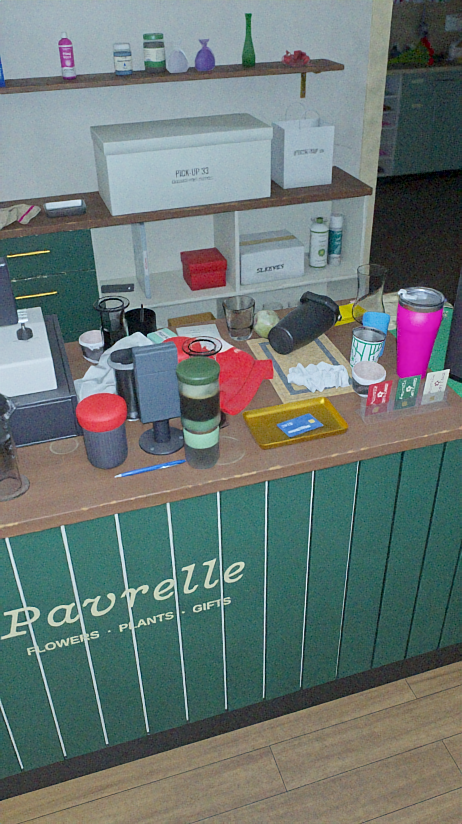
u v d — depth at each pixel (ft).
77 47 8.955
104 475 4.574
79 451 4.792
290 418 5.056
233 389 5.268
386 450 4.843
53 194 9.822
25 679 5.126
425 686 6.671
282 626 5.715
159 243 10.630
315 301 5.912
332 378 5.406
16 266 8.995
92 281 9.411
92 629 5.062
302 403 5.170
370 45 10.017
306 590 5.638
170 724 5.959
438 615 6.323
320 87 10.165
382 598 5.943
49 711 5.395
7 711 5.250
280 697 6.269
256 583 5.339
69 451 4.794
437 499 5.467
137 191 8.995
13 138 9.289
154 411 4.659
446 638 6.568
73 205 9.327
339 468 4.963
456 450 5.237
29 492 4.444
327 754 6.130
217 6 9.196
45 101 9.172
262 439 4.851
